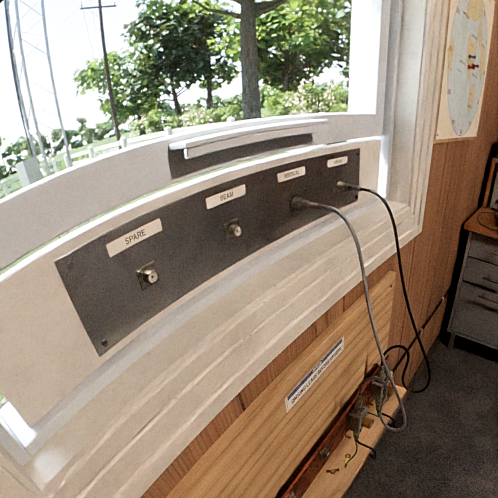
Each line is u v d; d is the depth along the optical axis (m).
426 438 1.513
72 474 0.262
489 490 1.351
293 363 0.582
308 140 0.459
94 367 0.316
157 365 0.348
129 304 0.326
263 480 0.613
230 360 0.420
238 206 0.402
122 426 0.304
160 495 0.402
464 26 0.536
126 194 0.266
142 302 0.340
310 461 0.709
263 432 0.551
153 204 0.297
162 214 0.310
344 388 0.810
